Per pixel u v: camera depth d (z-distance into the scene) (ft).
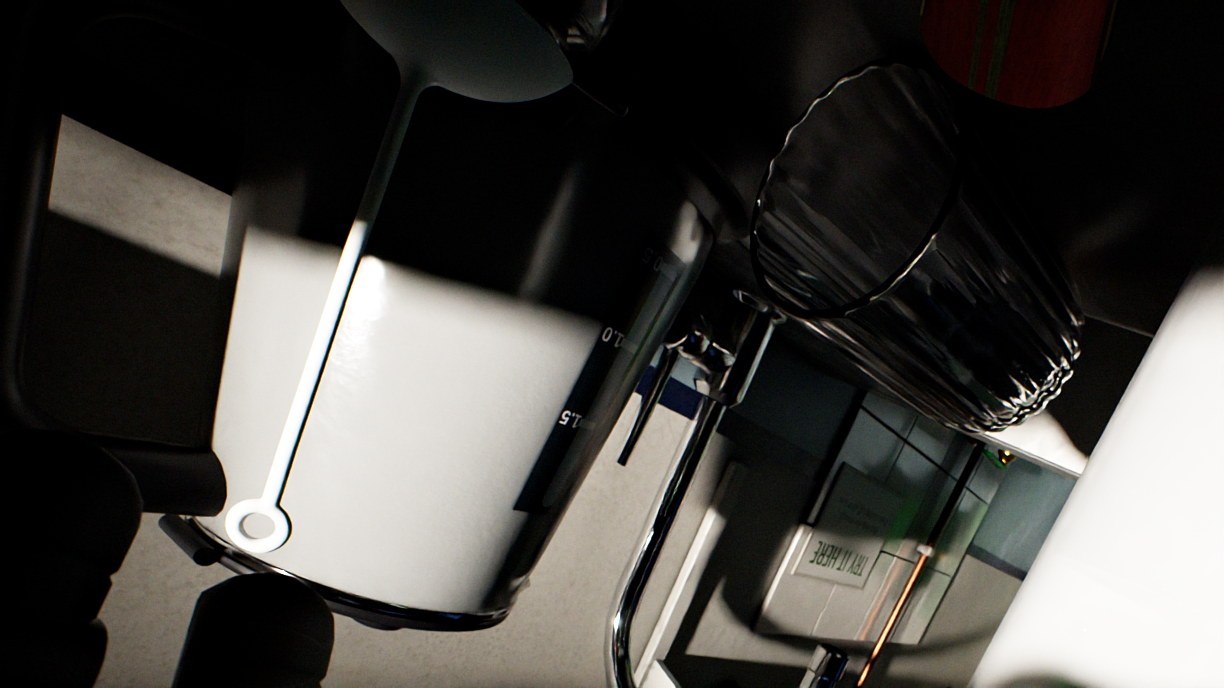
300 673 0.284
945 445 3.633
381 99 0.691
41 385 1.063
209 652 0.267
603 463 1.973
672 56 0.726
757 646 3.129
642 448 2.061
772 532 2.801
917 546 3.966
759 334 1.841
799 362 2.441
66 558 0.235
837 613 3.554
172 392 1.184
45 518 0.231
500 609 1.028
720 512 2.418
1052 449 2.118
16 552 0.226
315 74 0.695
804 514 2.925
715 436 2.281
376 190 0.488
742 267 1.603
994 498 4.693
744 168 0.860
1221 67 0.449
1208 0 0.409
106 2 0.597
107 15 0.608
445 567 0.896
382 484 0.816
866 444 3.003
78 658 0.237
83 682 0.237
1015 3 0.364
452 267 0.749
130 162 1.029
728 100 0.789
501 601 1.014
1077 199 0.675
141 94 1.007
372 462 0.804
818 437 2.744
